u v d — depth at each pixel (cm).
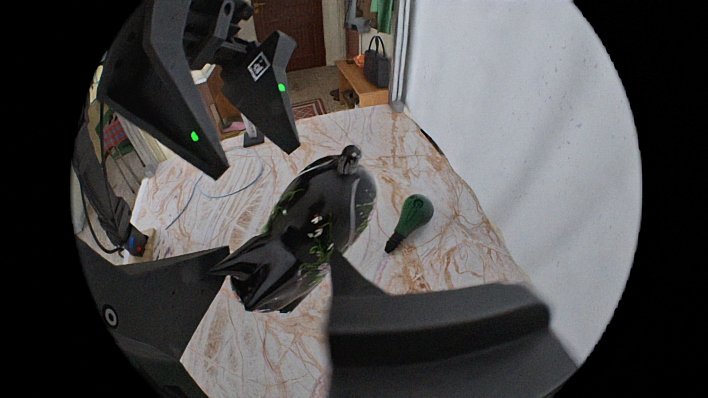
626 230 13.0
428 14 41.1
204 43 9.0
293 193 9.7
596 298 17.4
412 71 58.7
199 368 24.1
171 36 5.4
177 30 5.5
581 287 21.3
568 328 22.6
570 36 14.7
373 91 145.6
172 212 44.2
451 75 43.8
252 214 44.4
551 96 22.4
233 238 40.7
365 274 36.9
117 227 25.4
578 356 17.2
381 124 63.0
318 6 222.0
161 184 49.9
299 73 276.0
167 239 39.6
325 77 263.4
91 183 18.3
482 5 27.2
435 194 47.3
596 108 15.8
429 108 55.5
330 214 9.3
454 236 40.9
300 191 9.6
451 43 39.6
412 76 59.6
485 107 36.7
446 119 50.7
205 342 27.5
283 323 31.3
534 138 27.7
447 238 40.7
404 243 40.4
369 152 55.6
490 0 24.8
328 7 226.3
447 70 44.4
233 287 8.7
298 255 9.4
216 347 27.3
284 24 227.7
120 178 163.0
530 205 32.3
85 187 16.1
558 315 25.6
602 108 14.7
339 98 220.4
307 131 61.3
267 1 197.6
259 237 9.4
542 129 25.8
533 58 23.3
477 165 44.4
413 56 55.5
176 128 7.3
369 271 37.2
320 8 224.7
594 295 18.0
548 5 15.3
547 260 29.6
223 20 8.8
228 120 210.1
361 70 169.9
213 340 28.0
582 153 20.0
